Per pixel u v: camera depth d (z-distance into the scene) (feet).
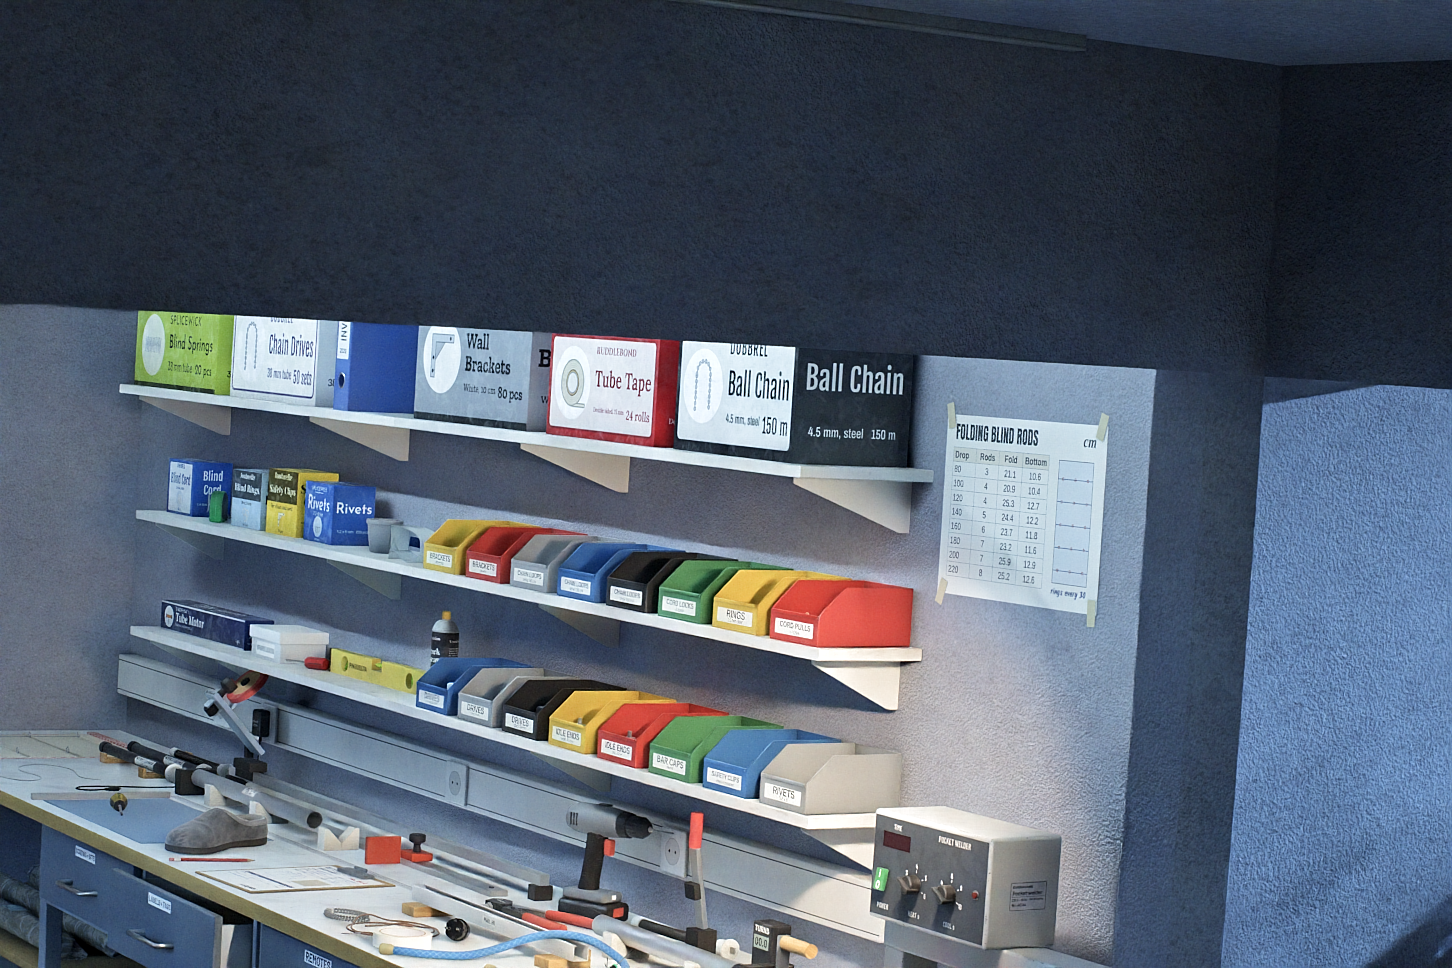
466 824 22.597
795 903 18.932
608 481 20.841
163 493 27.143
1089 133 10.928
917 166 10.560
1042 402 17.426
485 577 21.079
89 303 9.083
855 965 18.698
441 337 21.324
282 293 9.399
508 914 20.126
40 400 27.089
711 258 10.167
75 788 24.120
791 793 18.102
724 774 18.672
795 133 10.301
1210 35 10.497
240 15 9.265
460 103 9.663
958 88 10.626
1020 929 16.123
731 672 19.867
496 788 21.918
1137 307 11.087
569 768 20.832
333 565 23.196
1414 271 10.804
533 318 9.846
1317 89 11.219
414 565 22.004
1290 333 11.310
